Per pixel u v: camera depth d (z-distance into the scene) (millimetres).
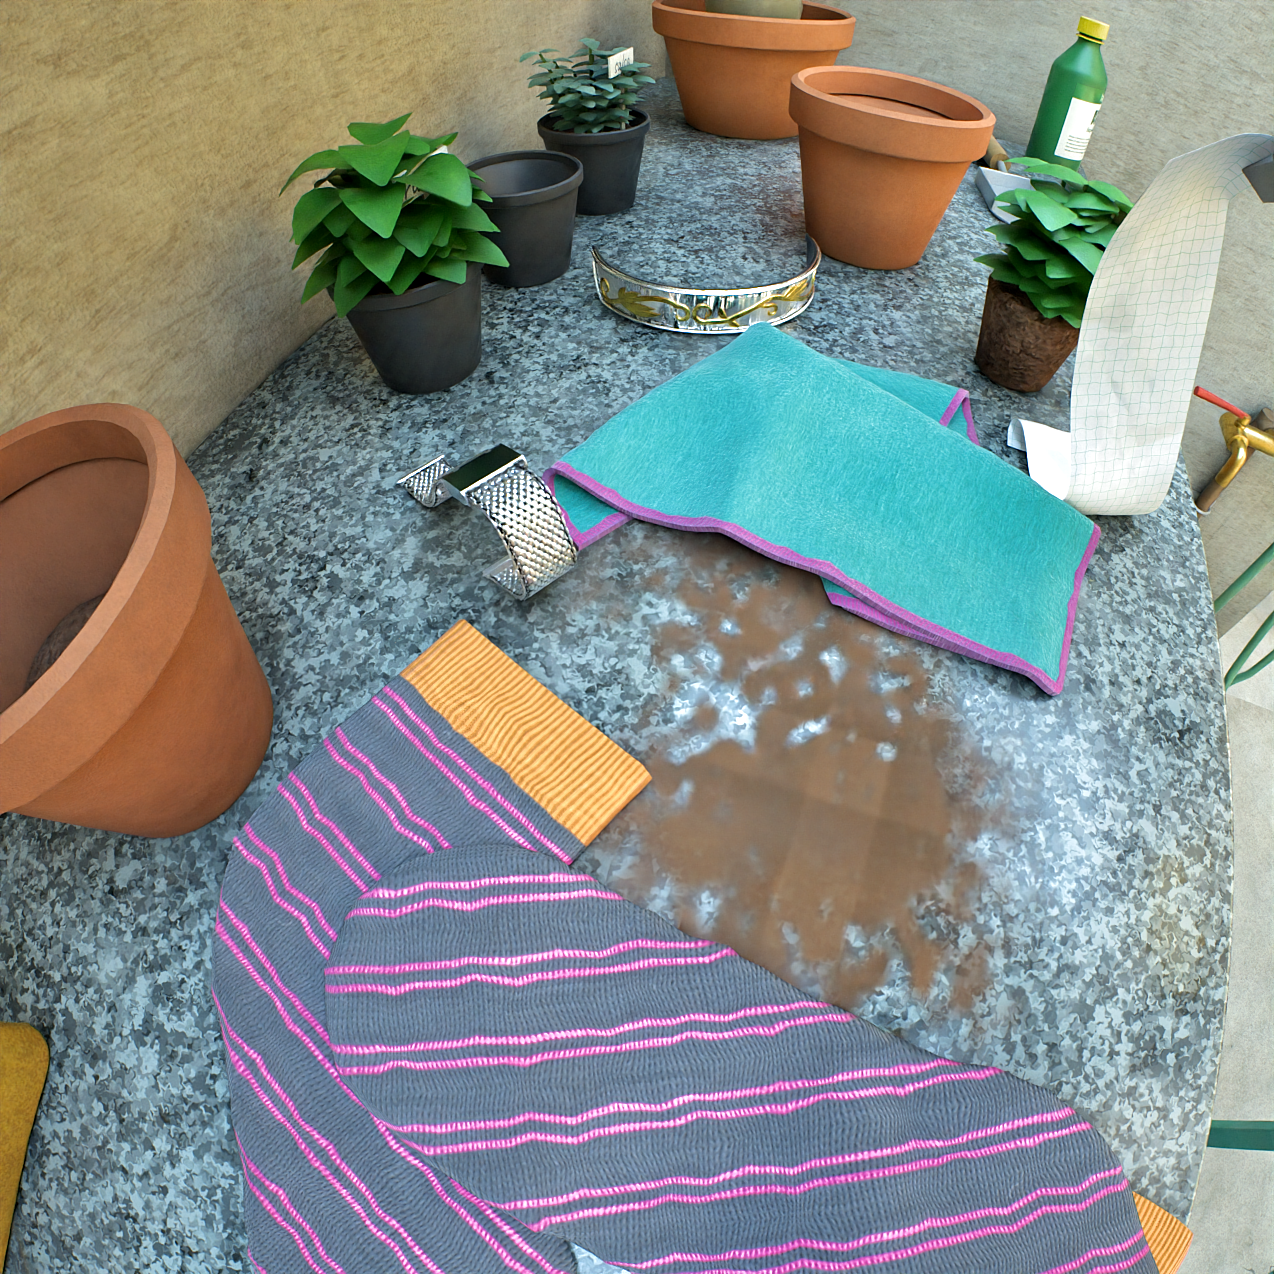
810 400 281
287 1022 171
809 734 229
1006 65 549
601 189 424
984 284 400
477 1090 156
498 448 235
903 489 270
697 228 432
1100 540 276
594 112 383
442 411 324
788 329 360
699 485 276
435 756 218
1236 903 933
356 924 181
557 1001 173
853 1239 129
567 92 374
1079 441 245
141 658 136
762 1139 154
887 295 385
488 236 355
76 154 192
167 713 159
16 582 181
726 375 291
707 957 182
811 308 373
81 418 166
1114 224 258
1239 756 1087
